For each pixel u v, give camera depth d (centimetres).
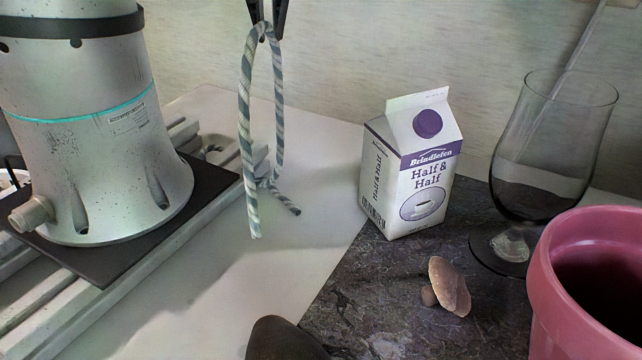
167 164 43.8
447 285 37.9
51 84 33.2
